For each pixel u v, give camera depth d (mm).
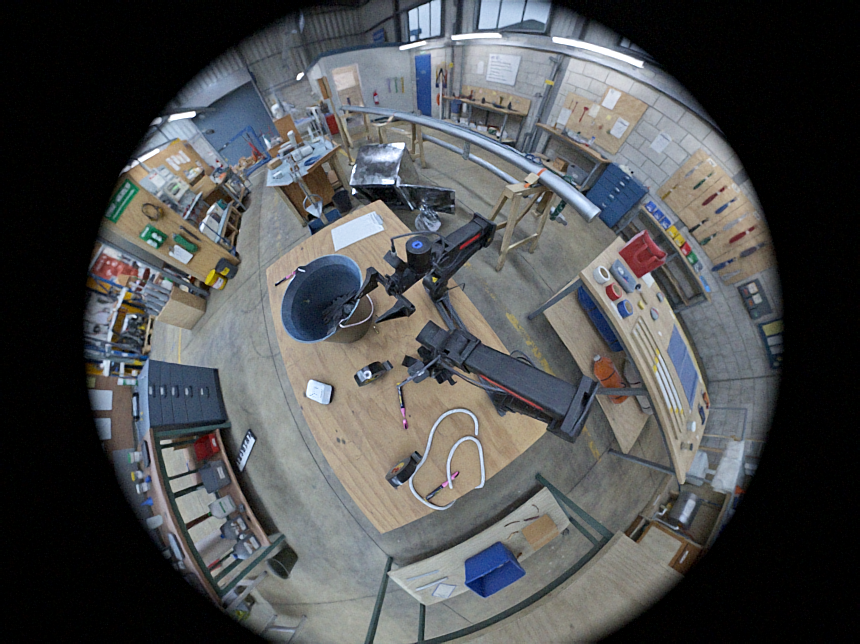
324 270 555
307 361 644
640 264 709
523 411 342
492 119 2552
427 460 547
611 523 855
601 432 1213
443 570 732
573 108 1264
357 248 804
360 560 860
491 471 530
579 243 1881
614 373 1038
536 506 896
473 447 560
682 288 1420
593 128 1297
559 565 763
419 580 690
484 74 1663
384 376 633
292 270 779
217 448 903
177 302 1112
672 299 1697
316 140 1483
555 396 199
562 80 984
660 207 1238
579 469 1122
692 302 1338
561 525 816
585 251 1843
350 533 963
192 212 1152
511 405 400
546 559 817
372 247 803
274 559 596
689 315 1450
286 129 1431
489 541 823
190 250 1064
